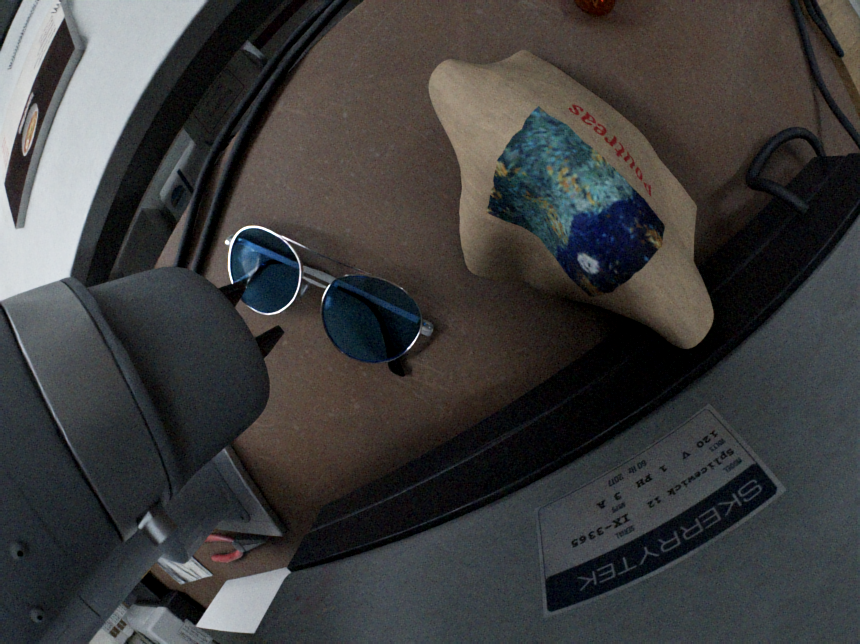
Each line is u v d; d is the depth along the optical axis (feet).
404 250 0.610
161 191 3.121
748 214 0.453
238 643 1.070
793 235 0.301
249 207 0.635
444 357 0.663
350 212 0.605
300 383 0.748
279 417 0.796
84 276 0.919
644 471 0.281
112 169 0.703
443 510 0.473
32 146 0.653
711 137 0.428
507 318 0.616
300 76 0.530
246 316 0.719
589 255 0.339
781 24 0.264
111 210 0.995
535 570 0.277
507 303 0.607
